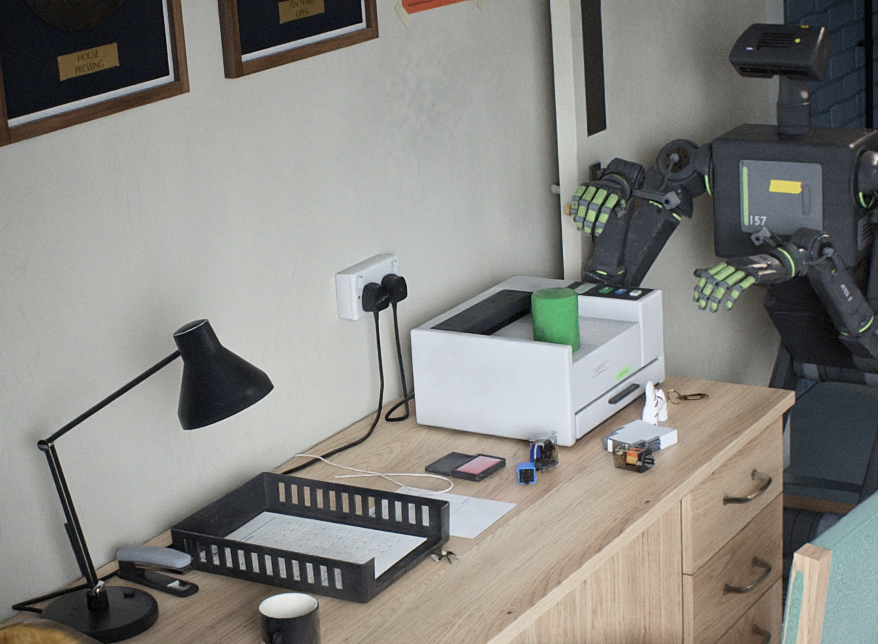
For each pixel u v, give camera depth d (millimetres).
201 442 3055
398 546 2815
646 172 3948
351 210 3342
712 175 3545
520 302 3407
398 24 3408
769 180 3474
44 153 2691
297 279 3229
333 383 3349
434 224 3575
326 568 2656
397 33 3408
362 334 3410
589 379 3184
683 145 3596
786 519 3724
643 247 3580
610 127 3790
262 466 3199
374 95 3366
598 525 2836
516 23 3759
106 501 2877
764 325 4587
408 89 3456
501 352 3179
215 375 2461
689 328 4211
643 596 3154
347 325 3367
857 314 3310
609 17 3742
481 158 3695
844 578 2312
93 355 2820
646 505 2893
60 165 2721
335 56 3256
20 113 2626
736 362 4461
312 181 3236
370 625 2573
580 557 2728
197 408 2457
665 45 3969
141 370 2915
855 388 5475
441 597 2640
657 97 3959
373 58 3352
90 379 2820
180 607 2684
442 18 3529
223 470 3111
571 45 3621
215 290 3046
